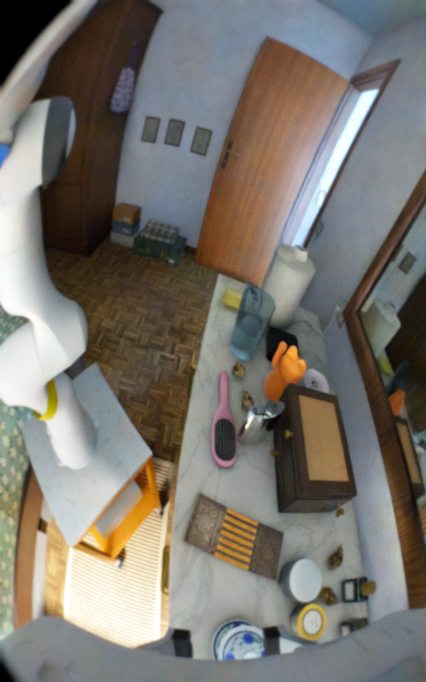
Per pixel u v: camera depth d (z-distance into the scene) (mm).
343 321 902
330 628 395
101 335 1381
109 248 1859
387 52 765
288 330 917
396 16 528
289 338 844
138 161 1617
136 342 1522
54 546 596
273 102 1397
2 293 136
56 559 569
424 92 513
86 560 684
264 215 2115
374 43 946
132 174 1686
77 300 1382
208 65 1149
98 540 657
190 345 1762
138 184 1778
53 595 448
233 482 509
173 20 679
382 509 540
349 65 1218
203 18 764
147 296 1798
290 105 1427
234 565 407
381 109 822
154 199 1936
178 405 1455
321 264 1218
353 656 61
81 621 483
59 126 84
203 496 449
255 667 60
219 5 689
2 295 138
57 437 364
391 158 729
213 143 1694
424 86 507
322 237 1275
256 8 780
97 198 1424
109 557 626
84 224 1393
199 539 396
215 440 521
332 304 1024
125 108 1053
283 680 52
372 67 953
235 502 485
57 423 338
